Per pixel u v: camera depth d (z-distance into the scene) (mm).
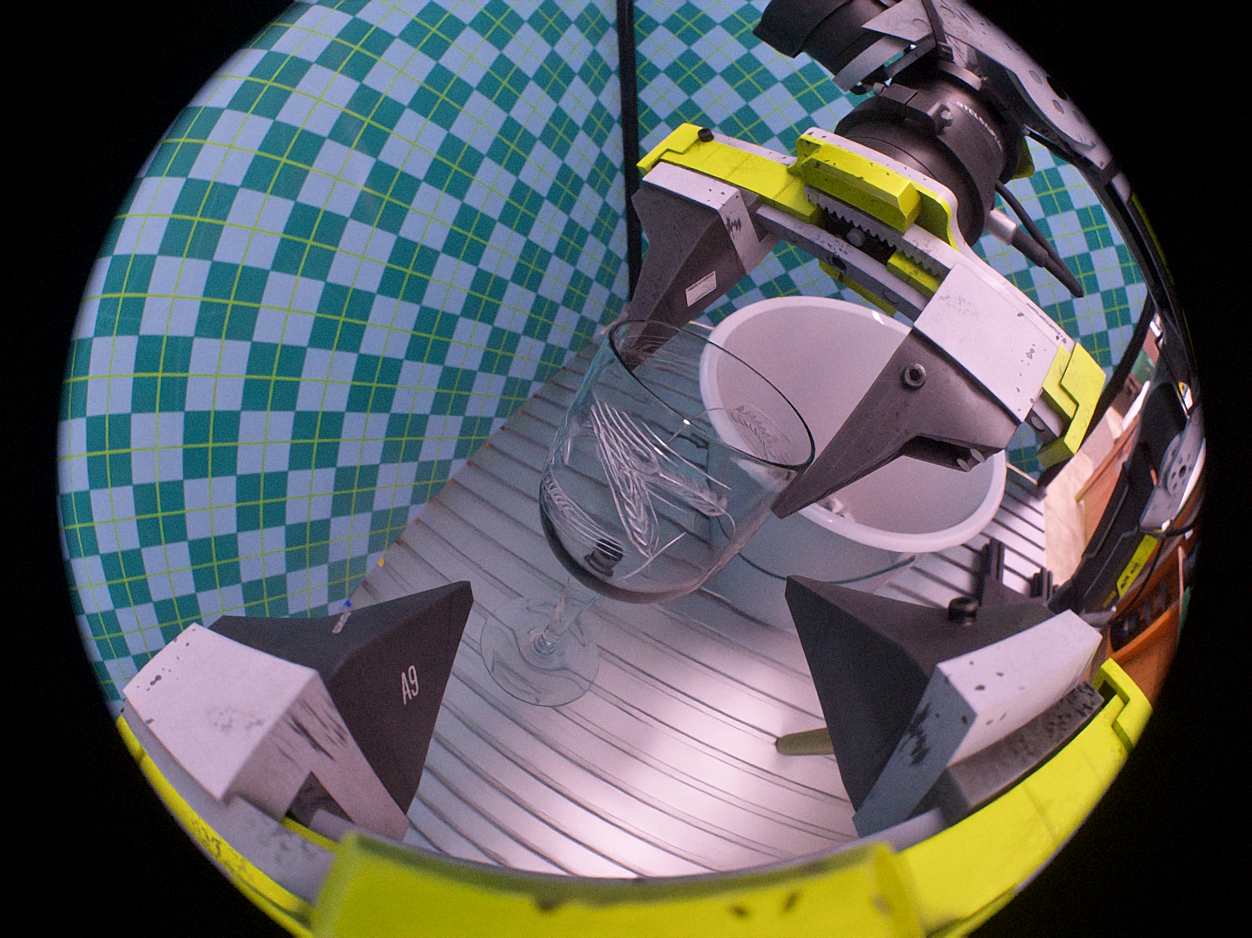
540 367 669
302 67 132
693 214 121
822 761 353
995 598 392
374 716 52
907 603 68
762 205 124
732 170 127
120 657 121
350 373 371
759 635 441
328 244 280
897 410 89
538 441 623
